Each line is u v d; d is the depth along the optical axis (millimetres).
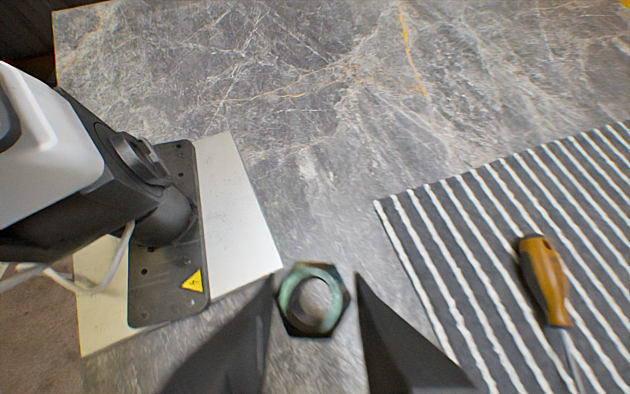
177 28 391
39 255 122
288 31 399
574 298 249
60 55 357
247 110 331
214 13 409
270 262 240
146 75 348
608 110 358
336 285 123
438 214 280
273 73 360
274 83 352
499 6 450
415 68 376
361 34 403
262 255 242
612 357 230
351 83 358
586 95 368
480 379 219
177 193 219
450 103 351
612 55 408
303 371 217
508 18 437
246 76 356
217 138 294
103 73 347
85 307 218
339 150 311
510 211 285
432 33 411
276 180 291
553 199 293
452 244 266
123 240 175
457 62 386
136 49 368
